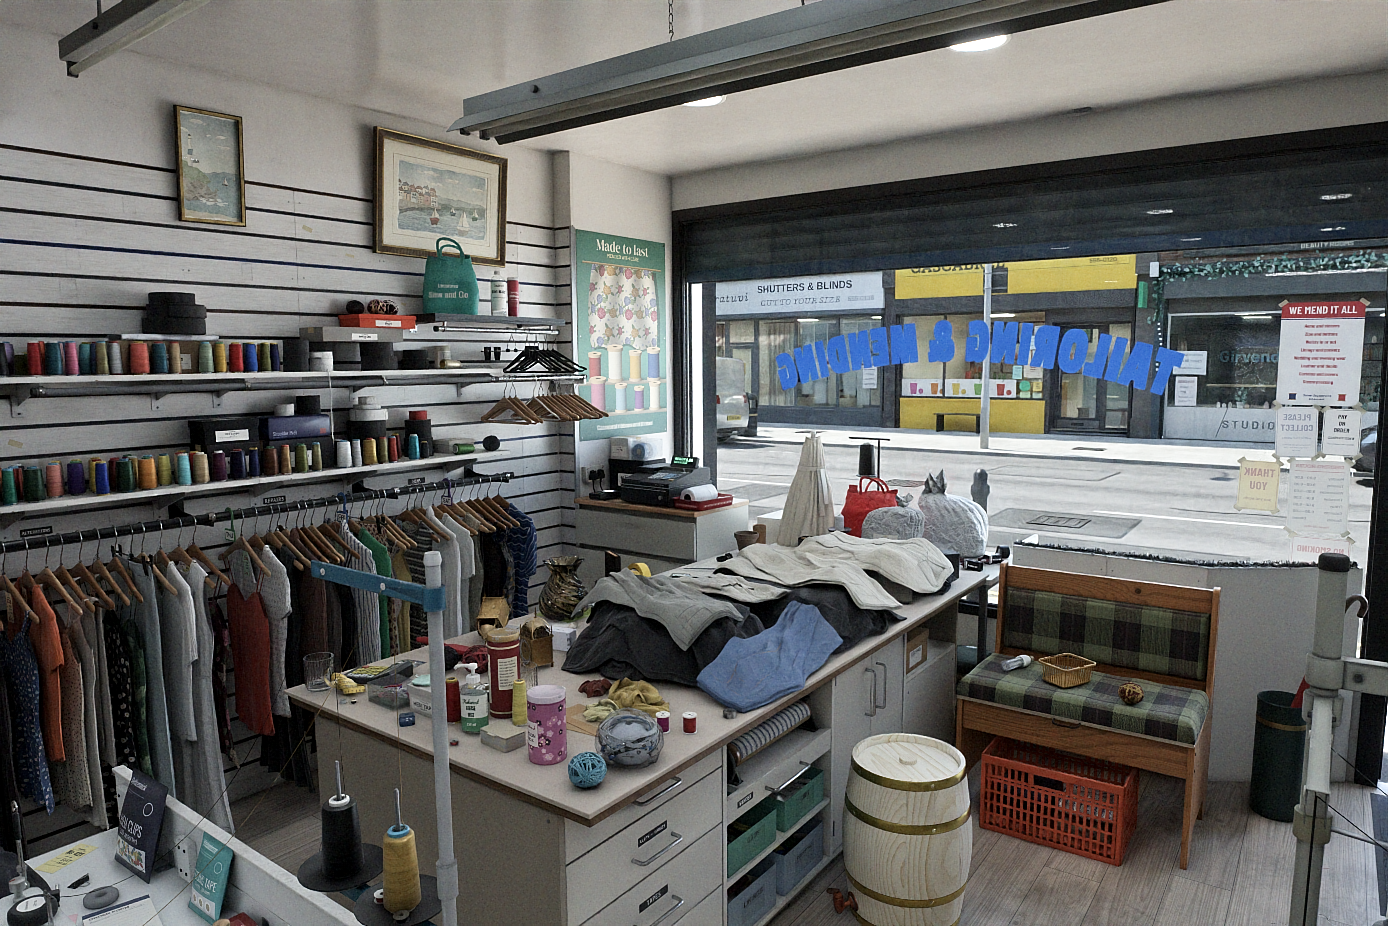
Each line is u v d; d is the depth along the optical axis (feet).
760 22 6.387
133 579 9.477
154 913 5.015
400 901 3.791
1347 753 11.628
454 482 12.900
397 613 11.758
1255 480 12.124
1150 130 12.414
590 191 15.619
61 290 9.570
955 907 8.682
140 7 7.540
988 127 13.734
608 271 16.101
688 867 7.435
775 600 9.388
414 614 12.425
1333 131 11.148
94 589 8.916
